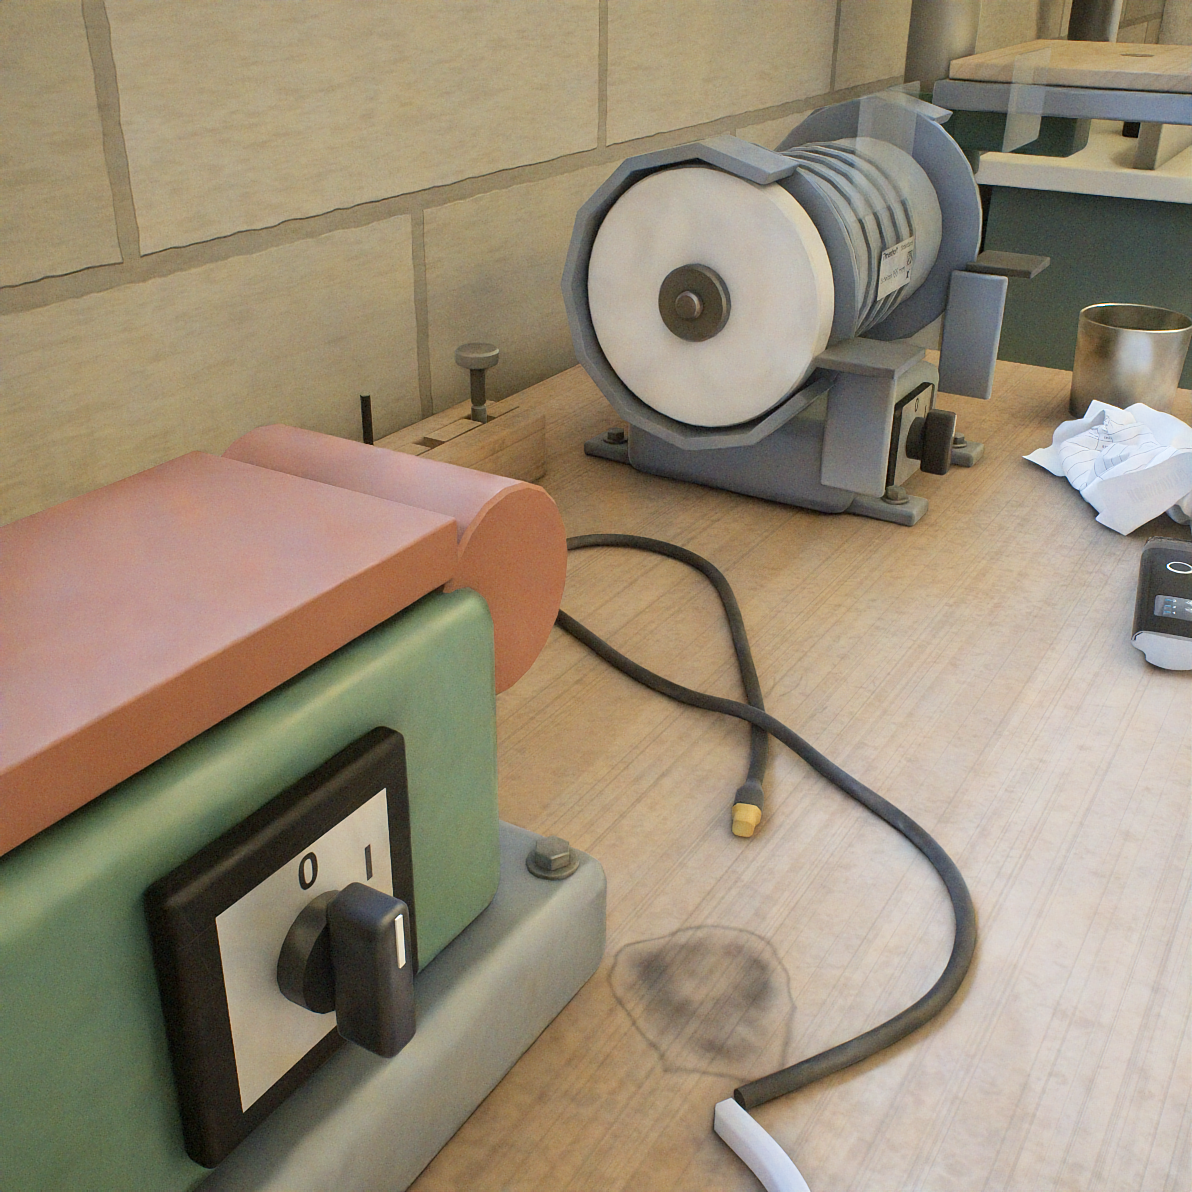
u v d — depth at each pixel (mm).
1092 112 1244
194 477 399
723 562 791
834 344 758
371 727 346
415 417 990
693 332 775
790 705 647
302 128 824
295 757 322
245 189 796
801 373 760
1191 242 1856
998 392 1086
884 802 564
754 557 797
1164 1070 443
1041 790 585
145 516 372
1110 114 1237
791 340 755
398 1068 377
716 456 874
